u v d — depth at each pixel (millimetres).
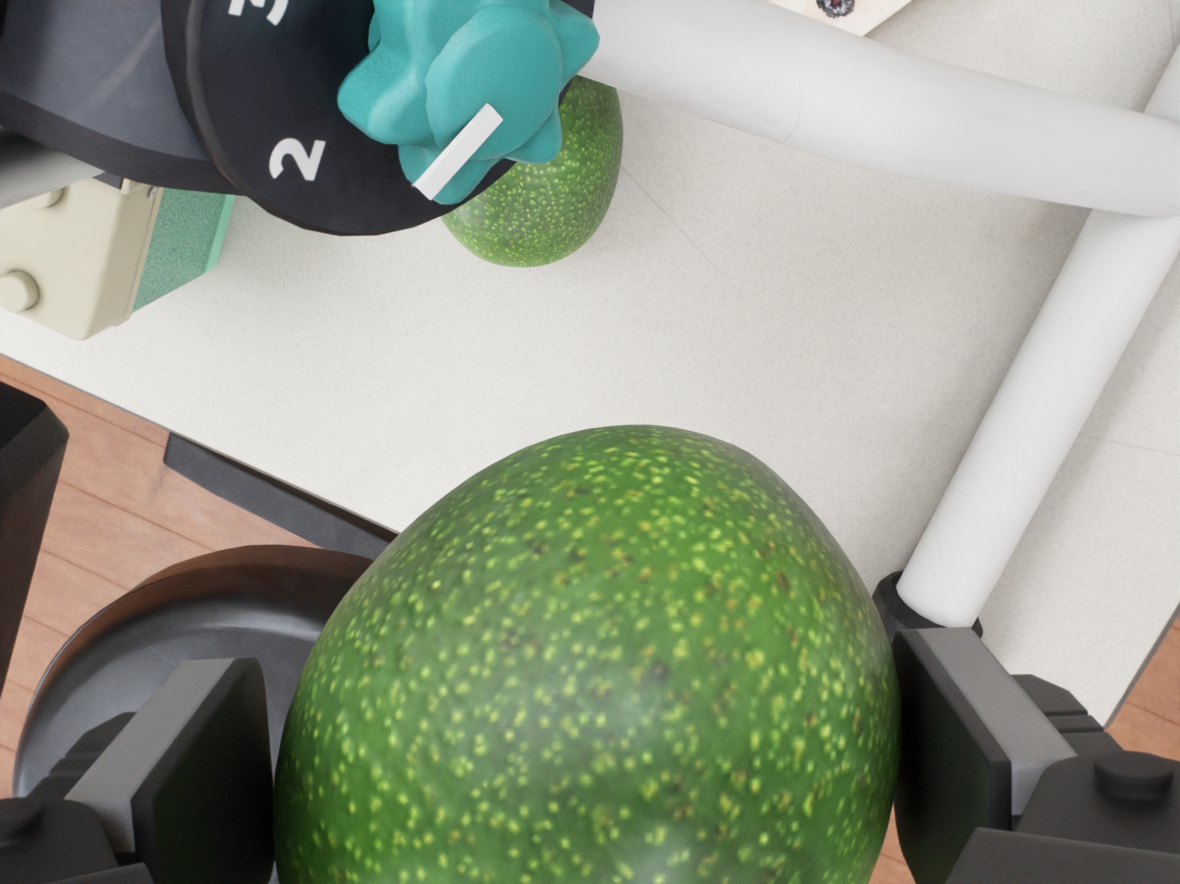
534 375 480
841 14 413
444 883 122
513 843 119
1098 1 412
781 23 294
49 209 407
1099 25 414
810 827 124
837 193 443
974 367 451
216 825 129
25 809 104
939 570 443
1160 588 461
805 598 126
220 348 500
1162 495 452
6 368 1383
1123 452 450
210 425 510
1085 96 421
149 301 449
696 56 288
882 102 300
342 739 129
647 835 118
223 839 131
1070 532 462
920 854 139
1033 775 112
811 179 443
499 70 205
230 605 833
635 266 462
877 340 454
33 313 418
